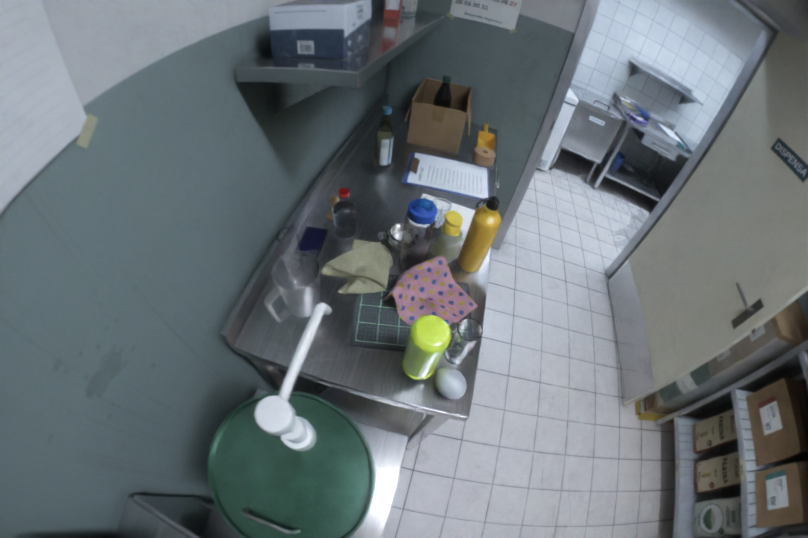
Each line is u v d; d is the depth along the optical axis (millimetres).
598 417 1551
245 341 721
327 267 861
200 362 619
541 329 1868
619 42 2072
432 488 1299
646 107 2475
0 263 153
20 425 175
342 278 860
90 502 272
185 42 316
